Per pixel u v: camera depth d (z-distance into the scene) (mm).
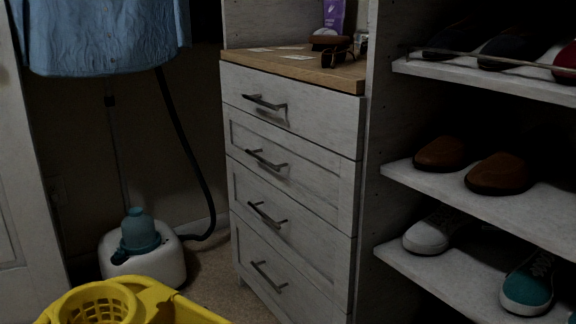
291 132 992
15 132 1122
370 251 904
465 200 683
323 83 833
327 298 1002
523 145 733
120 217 1665
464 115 946
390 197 884
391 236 931
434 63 701
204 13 1419
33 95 1354
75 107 1444
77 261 1606
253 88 1096
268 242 1219
